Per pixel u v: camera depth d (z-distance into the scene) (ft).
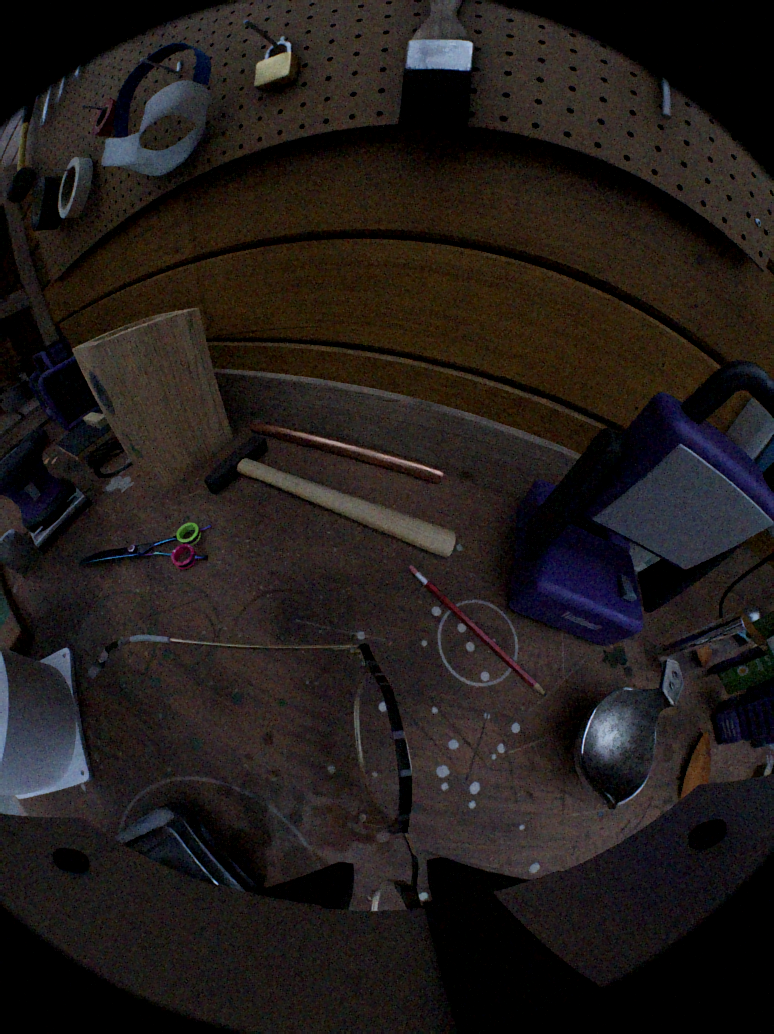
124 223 0.588
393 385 0.977
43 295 1.011
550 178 0.271
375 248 0.608
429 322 0.745
